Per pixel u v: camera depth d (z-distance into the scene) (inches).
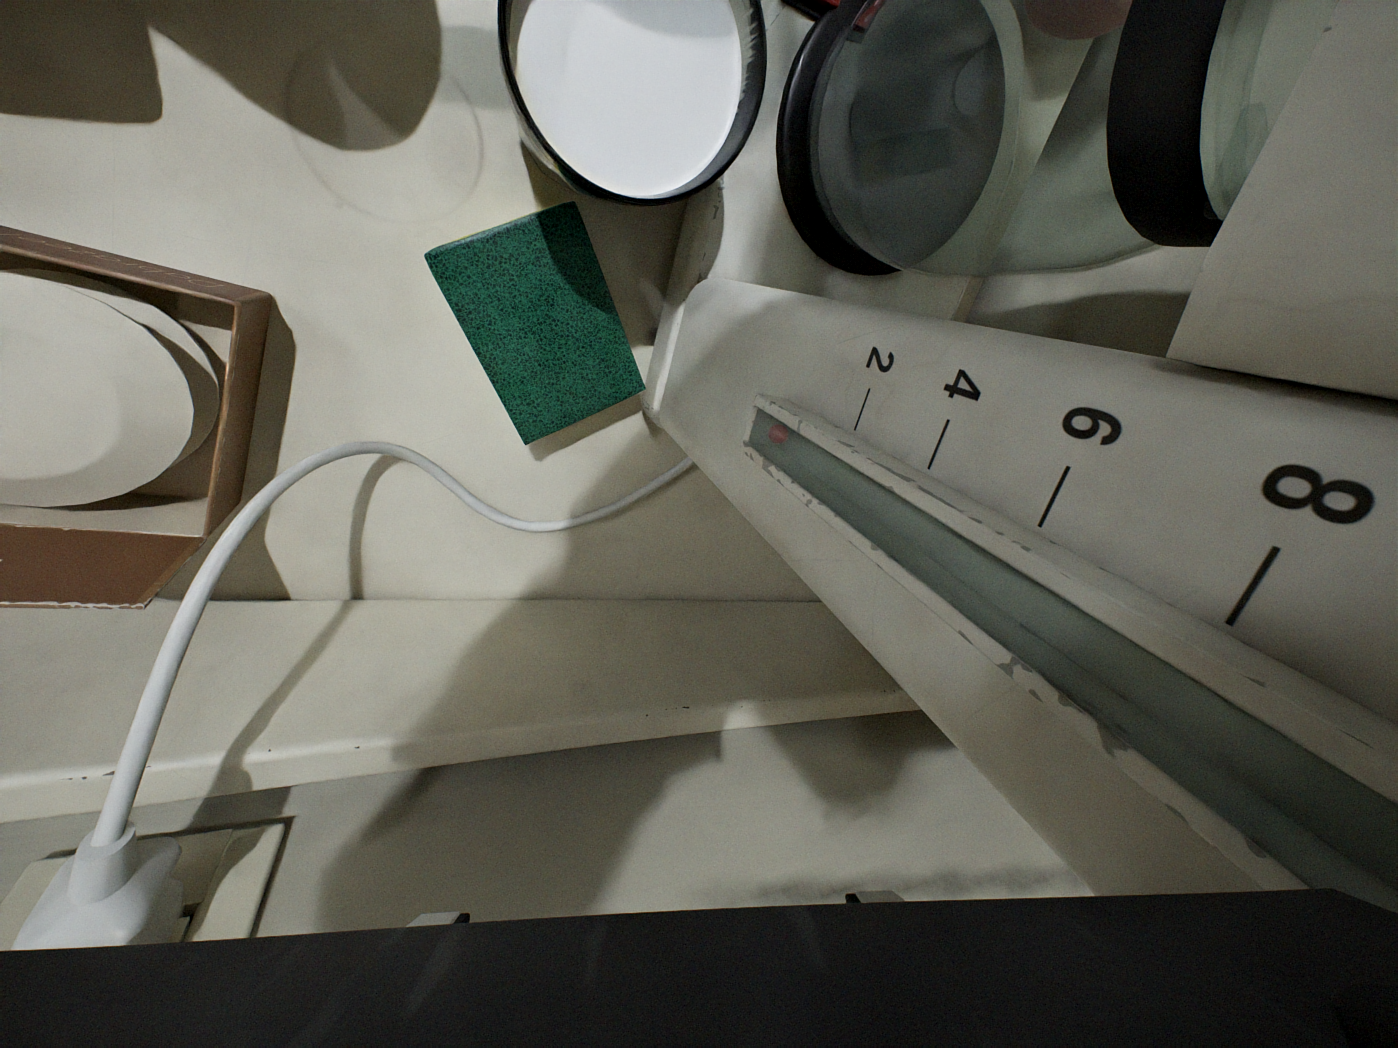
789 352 6.30
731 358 7.65
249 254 8.35
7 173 7.20
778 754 11.70
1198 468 2.80
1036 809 3.32
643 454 12.15
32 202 7.36
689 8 6.40
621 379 10.02
